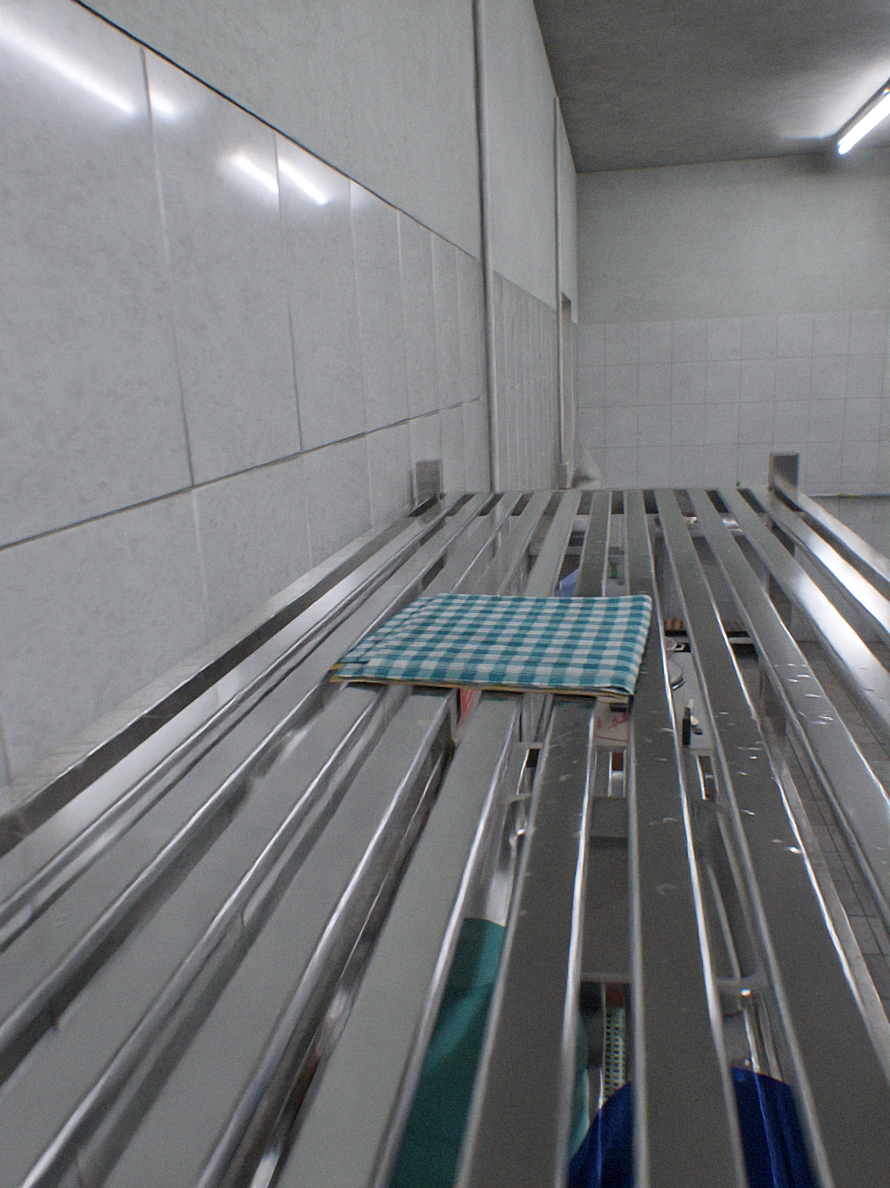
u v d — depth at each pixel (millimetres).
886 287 5111
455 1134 520
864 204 5029
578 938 256
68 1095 207
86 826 331
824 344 5244
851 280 5135
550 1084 204
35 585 410
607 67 3333
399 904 274
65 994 432
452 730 1207
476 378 1654
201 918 272
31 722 407
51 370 421
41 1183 188
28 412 404
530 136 2621
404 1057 213
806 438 5390
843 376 5268
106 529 466
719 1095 198
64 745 407
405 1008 230
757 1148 578
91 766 399
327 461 816
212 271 586
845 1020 219
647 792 336
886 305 5134
